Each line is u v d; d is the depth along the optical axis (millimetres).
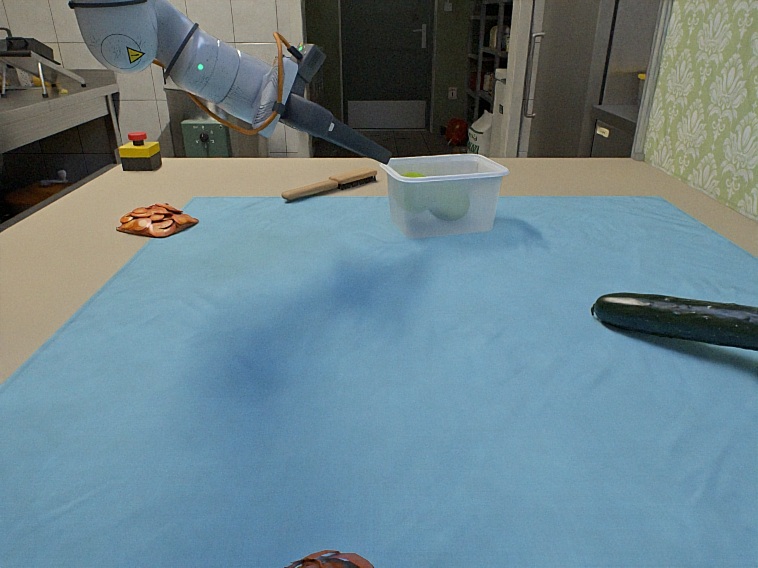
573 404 511
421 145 5587
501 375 552
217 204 1056
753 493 415
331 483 424
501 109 3552
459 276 763
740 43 1011
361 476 430
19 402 513
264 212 1013
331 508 402
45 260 815
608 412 500
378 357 581
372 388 532
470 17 5621
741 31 1008
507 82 2718
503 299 701
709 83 1106
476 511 400
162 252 840
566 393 525
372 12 5822
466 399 517
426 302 693
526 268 787
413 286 734
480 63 5201
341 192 1132
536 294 713
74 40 2532
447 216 938
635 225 950
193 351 591
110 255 832
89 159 2765
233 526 388
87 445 462
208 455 451
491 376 550
